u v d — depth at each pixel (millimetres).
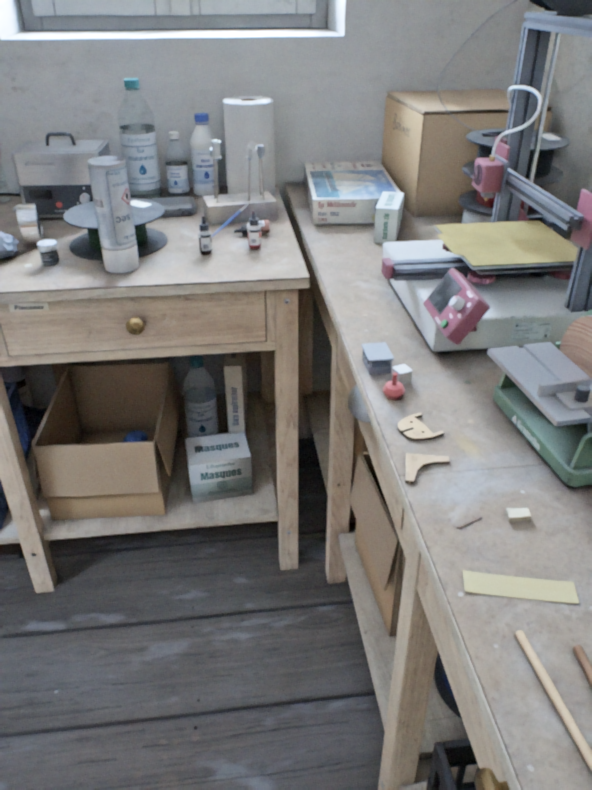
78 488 1522
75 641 1502
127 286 1200
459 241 1062
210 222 1486
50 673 1433
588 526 675
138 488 1532
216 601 1597
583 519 684
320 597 1607
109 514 1592
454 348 964
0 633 1520
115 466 1503
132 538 1776
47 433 1570
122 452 1489
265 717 1347
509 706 509
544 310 964
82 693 1393
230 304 1275
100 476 1512
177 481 1712
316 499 1907
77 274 1245
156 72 1601
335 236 1423
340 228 1468
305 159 1751
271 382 2018
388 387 872
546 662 542
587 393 697
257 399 2042
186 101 1643
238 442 1654
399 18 1602
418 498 712
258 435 1883
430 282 1052
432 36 1631
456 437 805
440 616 722
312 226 1480
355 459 1656
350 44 1619
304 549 1741
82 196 1469
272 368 1992
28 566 1569
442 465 760
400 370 902
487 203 1365
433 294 963
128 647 1488
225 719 1344
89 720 1343
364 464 1354
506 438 804
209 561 1706
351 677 1424
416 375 930
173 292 1216
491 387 903
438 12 1605
